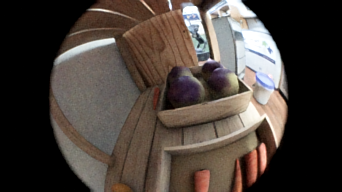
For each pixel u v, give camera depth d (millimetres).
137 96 558
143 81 589
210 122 213
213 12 1124
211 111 183
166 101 292
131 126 319
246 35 510
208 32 284
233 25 296
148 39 394
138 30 349
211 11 1151
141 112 384
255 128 97
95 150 131
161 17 292
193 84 198
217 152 129
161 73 540
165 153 139
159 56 465
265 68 410
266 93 298
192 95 195
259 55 448
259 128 88
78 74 144
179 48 423
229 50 519
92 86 222
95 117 217
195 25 1339
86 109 180
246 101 149
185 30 342
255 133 96
